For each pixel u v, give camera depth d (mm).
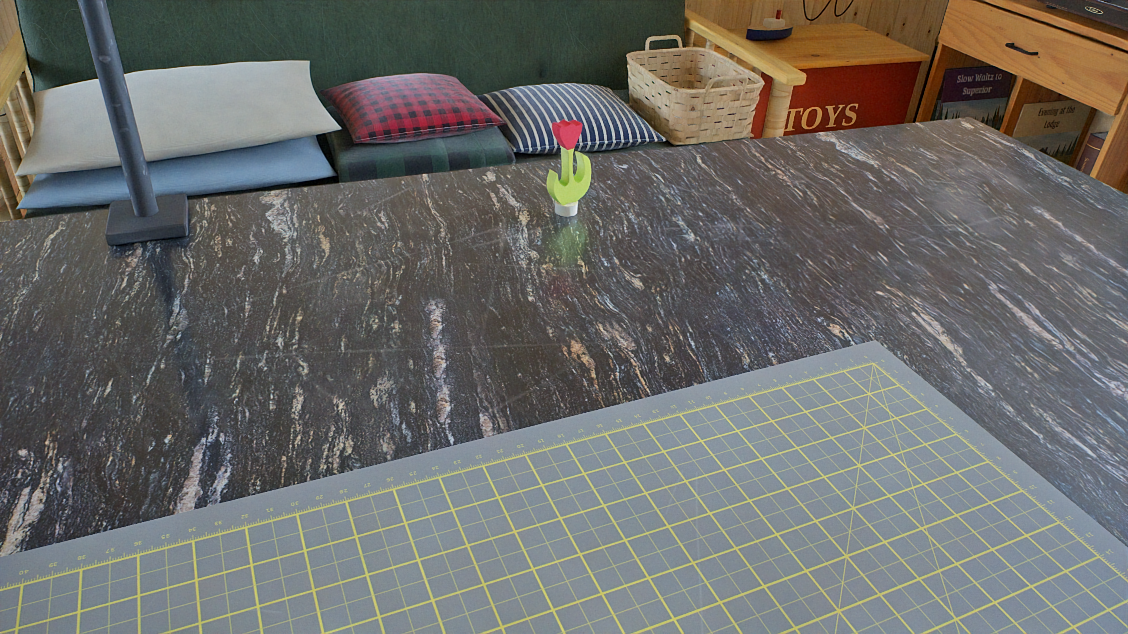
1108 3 2251
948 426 503
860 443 487
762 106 2709
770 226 721
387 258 644
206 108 1721
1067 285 661
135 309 571
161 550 398
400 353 544
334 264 633
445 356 543
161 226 647
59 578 381
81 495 428
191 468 448
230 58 2110
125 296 584
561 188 701
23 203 1624
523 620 376
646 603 386
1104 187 831
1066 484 469
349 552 403
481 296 605
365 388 512
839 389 529
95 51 581
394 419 490
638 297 614
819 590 397
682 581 398
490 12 2293
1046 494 458
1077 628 384
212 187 1746
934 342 584
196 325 559
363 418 489
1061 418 519
